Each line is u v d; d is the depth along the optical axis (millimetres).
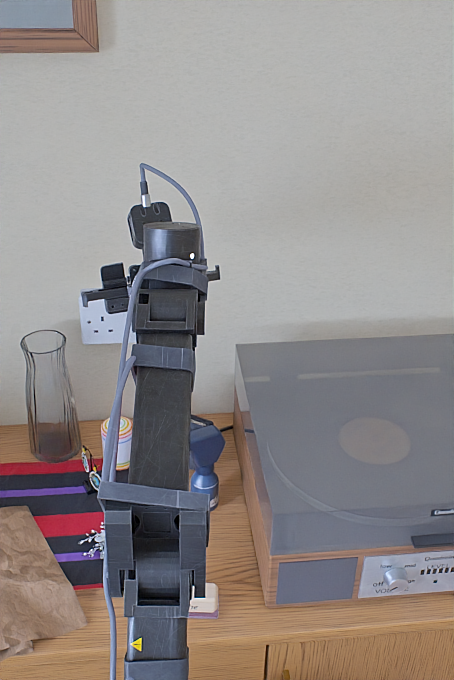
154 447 753
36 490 1292
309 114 1187
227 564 1181
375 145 1225
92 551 1188
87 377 1393
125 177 1208
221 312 1353
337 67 1155
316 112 1187
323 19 1117
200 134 1185
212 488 1237
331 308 1373
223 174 1223
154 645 740
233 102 1165
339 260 1325
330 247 1310
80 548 1198
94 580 1152
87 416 1438
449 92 1193
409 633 1128
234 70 1141
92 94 1137
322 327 1392
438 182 1269
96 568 1169
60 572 1154
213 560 1187
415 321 1407
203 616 1102
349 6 1112
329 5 1108
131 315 842
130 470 740
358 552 1061
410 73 1171
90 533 1222
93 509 1262
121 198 1225
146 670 732
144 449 751
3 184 1193
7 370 1368
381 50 1149
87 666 1088
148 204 978
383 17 1125
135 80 1133
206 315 1353
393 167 1247
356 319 1391
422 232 1314
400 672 1174
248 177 1230
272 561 1052
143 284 926
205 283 910
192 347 883
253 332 1382
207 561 1185
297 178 1239
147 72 1129
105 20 1087
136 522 756
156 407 780
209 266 1304
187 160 1204
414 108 1200
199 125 1178
